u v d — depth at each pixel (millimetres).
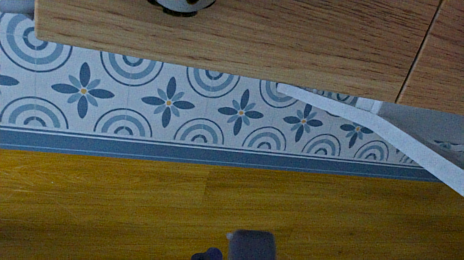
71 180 1027
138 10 191
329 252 1519
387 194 1451
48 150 966
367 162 1331
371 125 655
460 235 1749
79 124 956
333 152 1260
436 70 268
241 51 218
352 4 224
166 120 1022
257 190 1244
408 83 266
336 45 234
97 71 906
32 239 1081
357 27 232
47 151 966
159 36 200
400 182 1439
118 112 972
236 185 1207
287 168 1234
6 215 1021
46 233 1085
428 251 1734
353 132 1243
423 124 695
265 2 208
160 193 1135
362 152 1300
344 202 1400
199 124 1058
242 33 213
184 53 208
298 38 224
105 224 1131
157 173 1098
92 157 1013
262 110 1097
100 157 1020
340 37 232
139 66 930
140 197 1121
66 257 1147
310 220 1393
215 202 1216
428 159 527
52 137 952
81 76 901
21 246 1082
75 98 922
